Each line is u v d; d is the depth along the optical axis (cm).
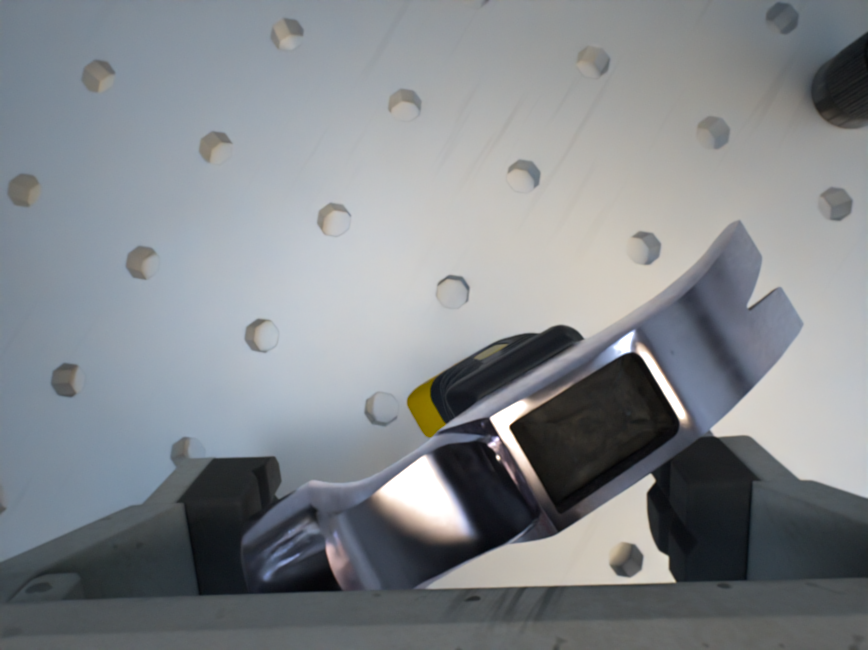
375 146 23.1
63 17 23.4
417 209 23.0
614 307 22.8
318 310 22.8
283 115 23.2
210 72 23.2
